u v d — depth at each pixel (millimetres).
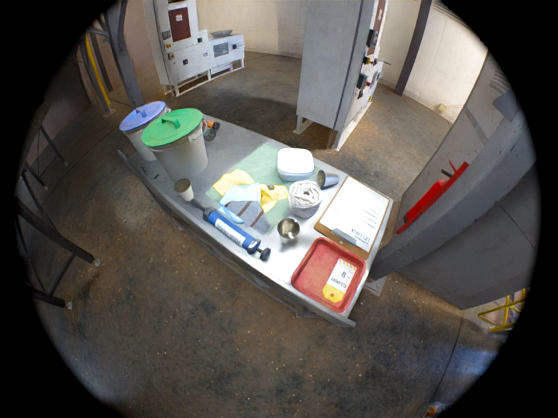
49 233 692
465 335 954
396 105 3320
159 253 1426
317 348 1092
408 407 676
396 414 661
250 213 665
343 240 635
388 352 1028
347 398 841
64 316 864
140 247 1437
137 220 1585
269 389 909
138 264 1349
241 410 790
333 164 2063
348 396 851
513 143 223
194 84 3470
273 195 708
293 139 2279
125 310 1108
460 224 555
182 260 1412
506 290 594
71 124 3294
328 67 1449
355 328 1165
